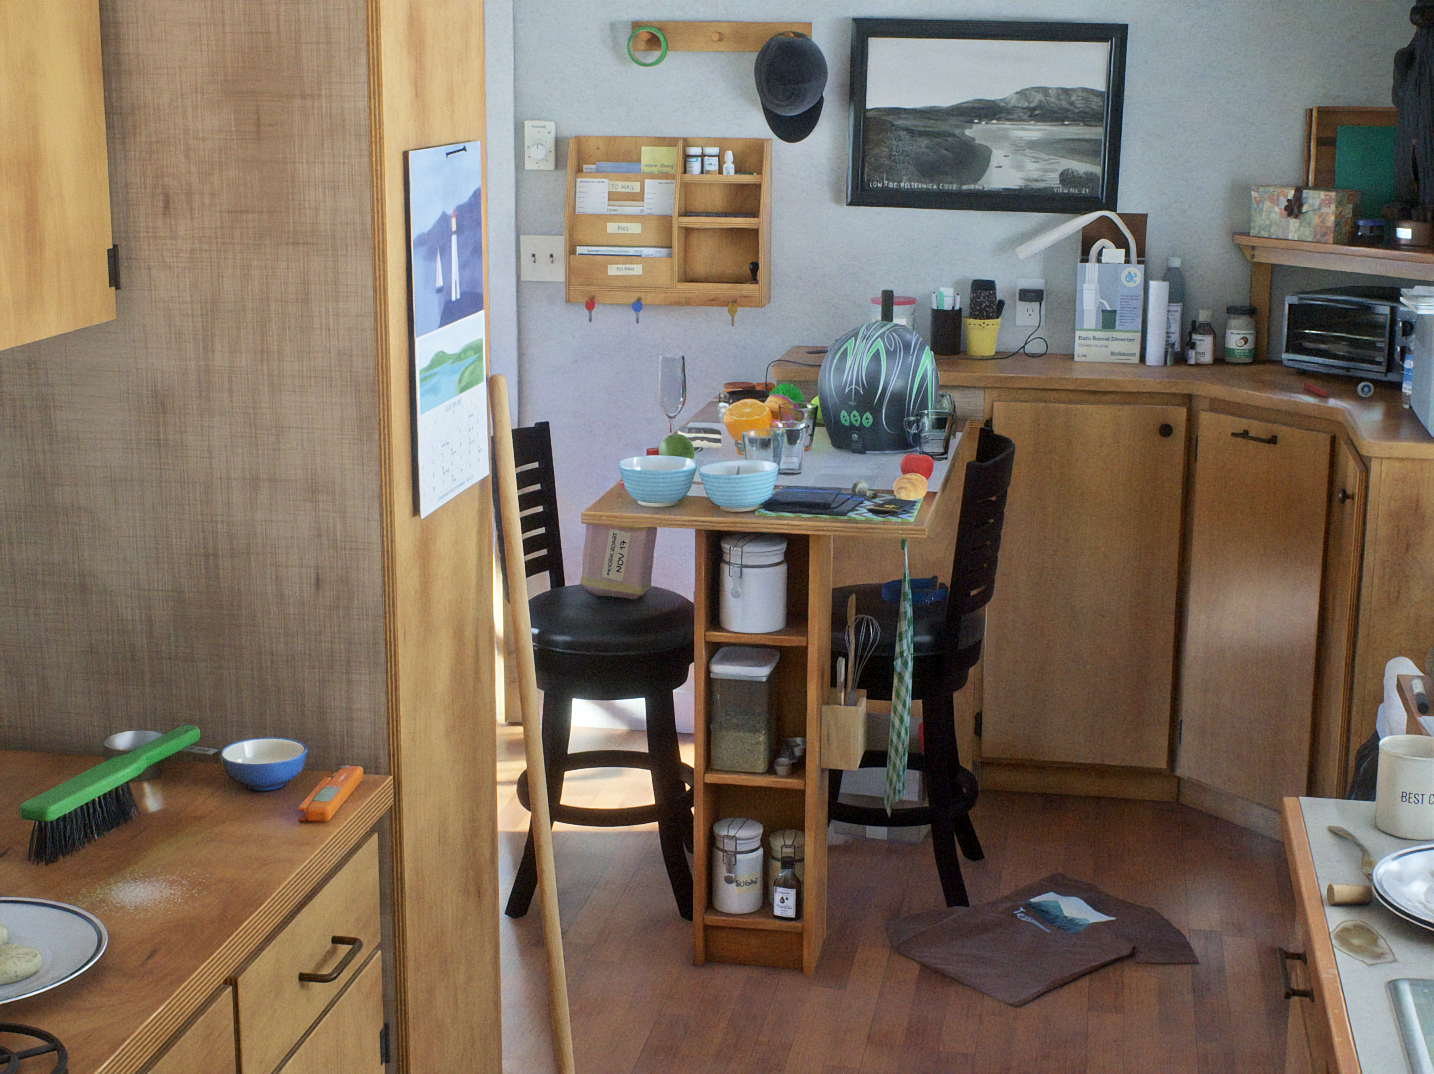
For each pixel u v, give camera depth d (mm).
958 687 4456
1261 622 4775
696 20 5257
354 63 2412
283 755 2564
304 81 2426
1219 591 4867
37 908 2123
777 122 5269
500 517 4366
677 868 4448
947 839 4446
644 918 4458
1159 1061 3846
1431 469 4134
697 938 4213
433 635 2688
